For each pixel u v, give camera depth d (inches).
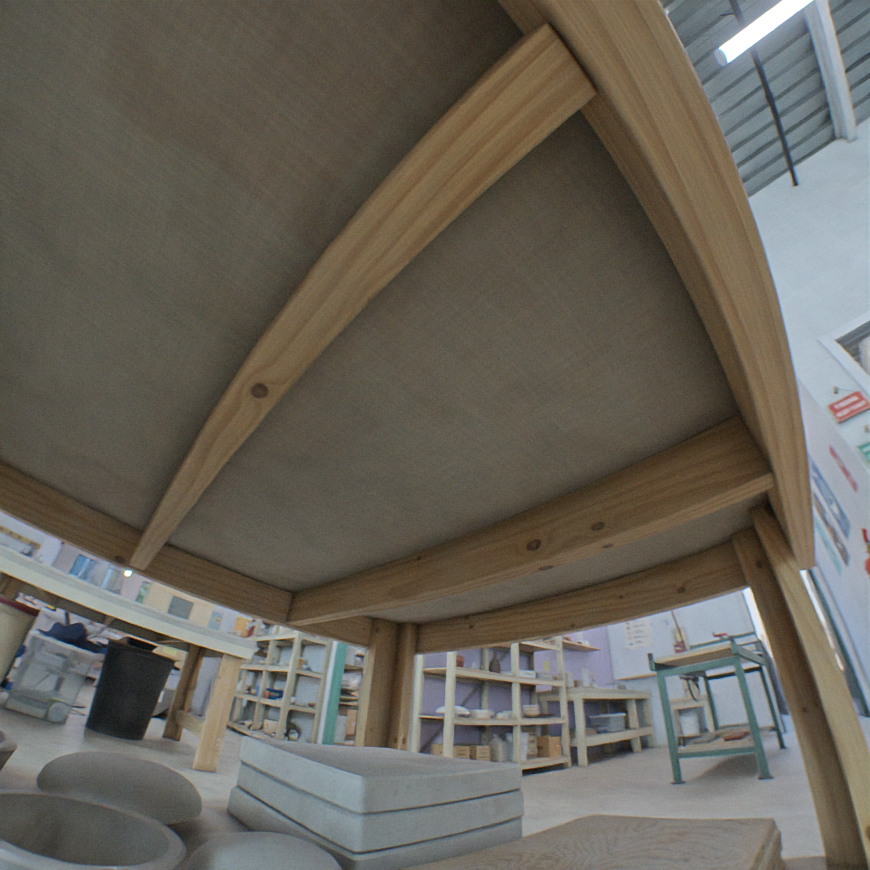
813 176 85.13
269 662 149.65
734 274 7.31
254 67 7.55
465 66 7.57
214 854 10.42
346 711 211.55
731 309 7.97
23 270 11.65
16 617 61.96
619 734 143.18
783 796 45.37
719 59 55.59
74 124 8.07
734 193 6.06
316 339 9.92
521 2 5.15
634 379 14.69
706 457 15.93
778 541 19.70
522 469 19.69
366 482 21.47
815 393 65.50
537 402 16.04
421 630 45.93
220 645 77.84
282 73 7.70
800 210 84.91
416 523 24.85
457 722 97.18
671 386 14.80
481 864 12.19
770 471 13.37
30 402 18.19
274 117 8.50
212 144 8.94
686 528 24.31
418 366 14.98
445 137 6.21
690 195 6.25
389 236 7.76
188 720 81.10
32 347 14.83
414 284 12.33
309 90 8.03
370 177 9.77
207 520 27.70
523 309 12.78
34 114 7.66
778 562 19.13
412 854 15.45
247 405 12.02
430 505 22.95
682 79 4.83
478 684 131.13
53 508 26.75
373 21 6.88
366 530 26.18
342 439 18.68
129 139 8.60
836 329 66.17
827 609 142.96
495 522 24.18
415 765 22.51
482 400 16.15
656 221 9.05
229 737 120.10
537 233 10.74
